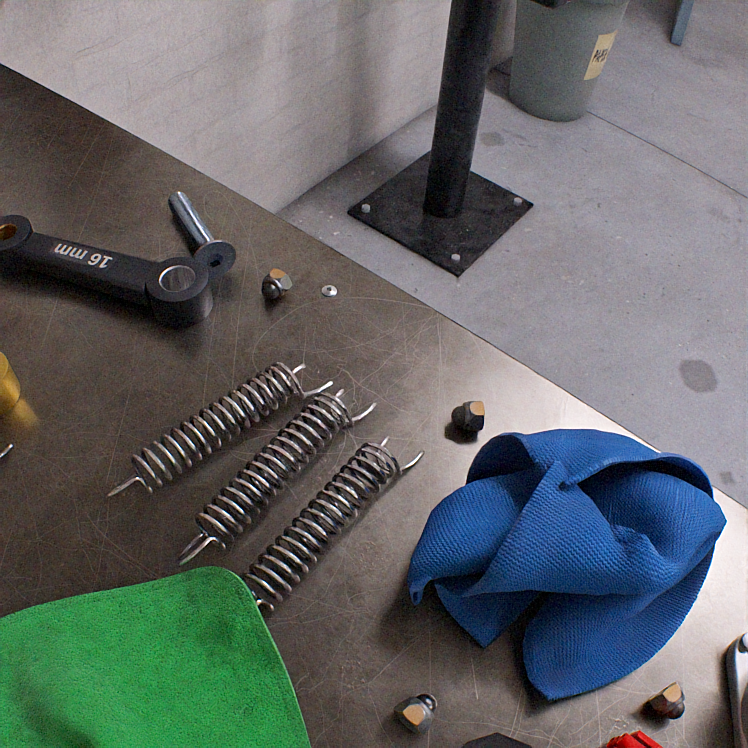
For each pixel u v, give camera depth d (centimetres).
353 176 170.4
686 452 129.9
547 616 26.4
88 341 34.9
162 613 26.9
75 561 28.2
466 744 22.0
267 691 25.3
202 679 25.6
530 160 178.9
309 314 36.7
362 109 164.7
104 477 30.6
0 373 31.1
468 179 155.9
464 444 32.7
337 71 148.3
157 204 41.1
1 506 29.3
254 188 149.6
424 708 24.5
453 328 36.7
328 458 31.9
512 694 26.1
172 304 34.2
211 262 37.5
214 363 34.6
